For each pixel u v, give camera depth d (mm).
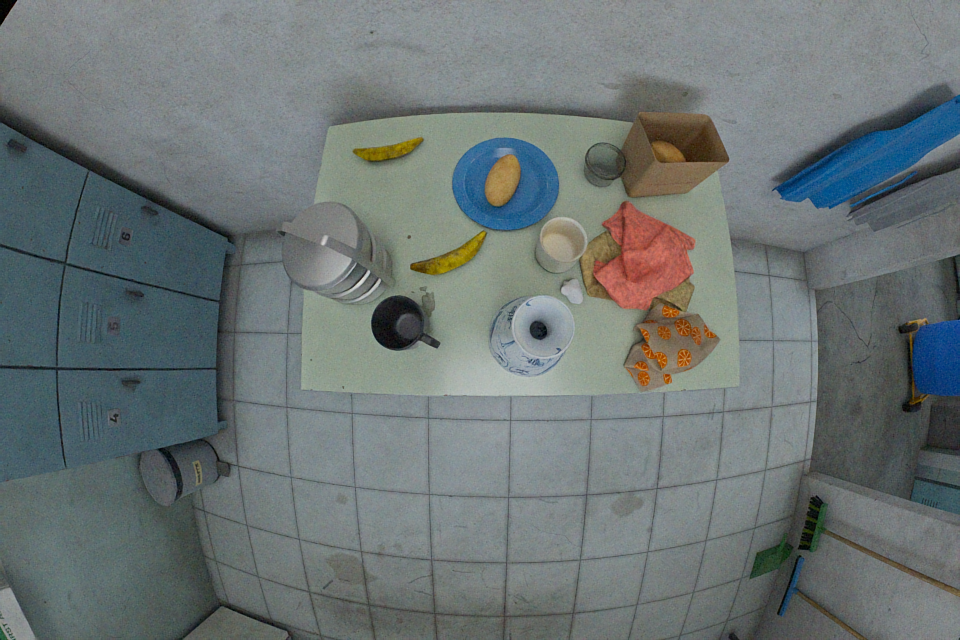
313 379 675
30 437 333
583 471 1394
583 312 684
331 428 1406
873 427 1389
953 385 916
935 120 236
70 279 524
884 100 340
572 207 698
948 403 1227
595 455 1399
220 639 1001
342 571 1357
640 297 636
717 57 468
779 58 405
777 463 1387
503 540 1373
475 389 674
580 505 1384
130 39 257
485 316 683
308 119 720
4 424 238
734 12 344
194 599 1136
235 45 414
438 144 709
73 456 495
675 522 1373
